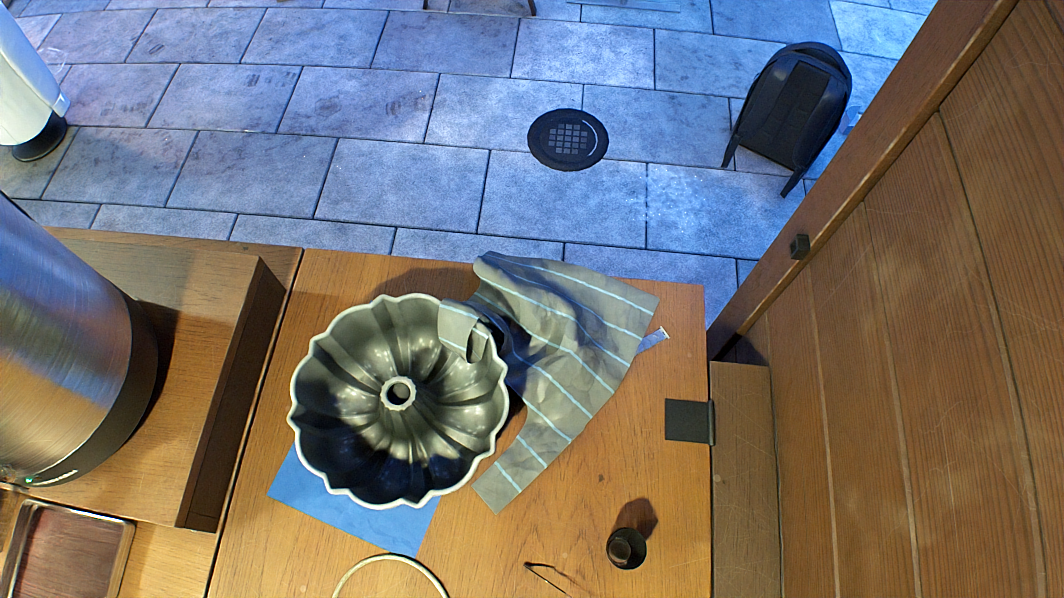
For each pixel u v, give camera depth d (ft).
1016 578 1.044
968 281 1.330
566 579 2.193
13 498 2.260
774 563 2.208
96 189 6.892
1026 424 1.092
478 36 8.002
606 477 2.362
